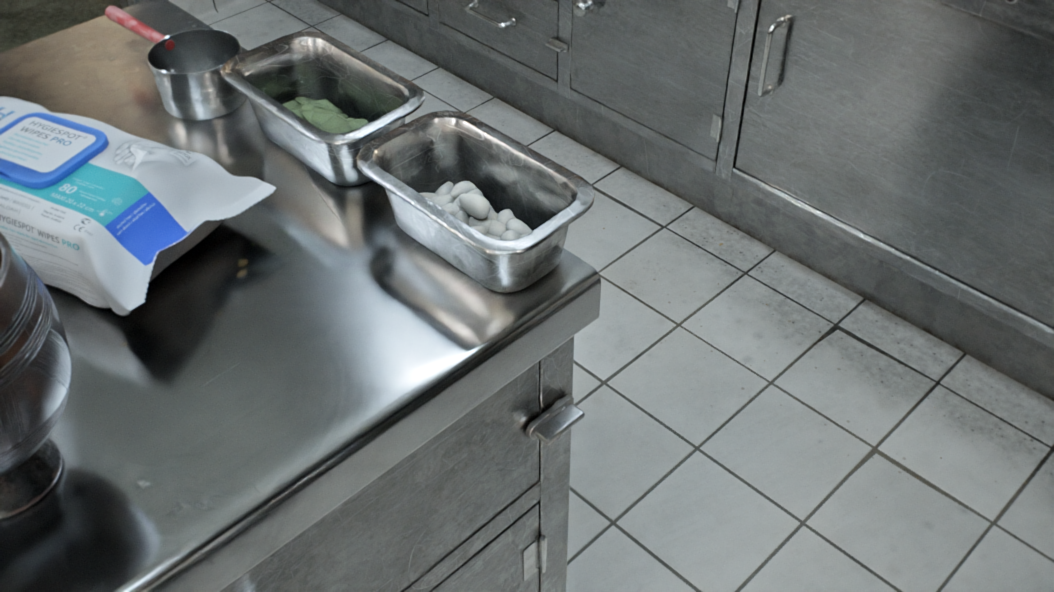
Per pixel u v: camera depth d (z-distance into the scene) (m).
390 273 0.762
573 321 0.766
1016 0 1.499
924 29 1.637
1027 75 1.551
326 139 0.779
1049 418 1.825
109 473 0.625
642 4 2.045
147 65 0.994
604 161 2.427
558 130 2.519
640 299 2.068
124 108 0.936
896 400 1.859
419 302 0.738
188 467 0.628
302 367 0.691
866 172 1.855
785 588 1.574
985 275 1.778
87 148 0.743
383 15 2.836
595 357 1.945
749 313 2.033
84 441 0.644
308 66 0.912
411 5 2.627
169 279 0.759
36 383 0.538
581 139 2.471
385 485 0.737
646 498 1.702
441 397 0.687
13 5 3.050
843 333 1.991
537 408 0.846
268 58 0.886
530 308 0.732
